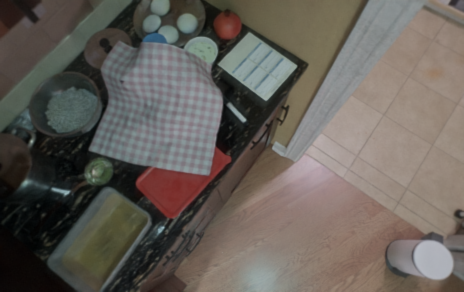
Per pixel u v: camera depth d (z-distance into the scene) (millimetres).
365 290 1618
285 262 1662
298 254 1673
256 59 970
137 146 892
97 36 881
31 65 867
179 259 1456
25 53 831
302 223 1718
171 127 863
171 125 859
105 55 857
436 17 2076
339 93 974
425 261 1392
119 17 1023
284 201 1753
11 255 744
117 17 1023
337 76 902
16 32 779
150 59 795
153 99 867
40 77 915
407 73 1965
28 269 738
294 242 1690
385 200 1746
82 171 879
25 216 847
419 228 1701
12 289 636
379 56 761
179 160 875
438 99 1912
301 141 1492
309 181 1782
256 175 1797
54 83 884
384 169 1795
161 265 1040
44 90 874
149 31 987
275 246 1686
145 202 852
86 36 967
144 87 846
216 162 873
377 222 1713
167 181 860
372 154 1821
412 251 1430
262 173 1800
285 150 1723
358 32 716
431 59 1990
